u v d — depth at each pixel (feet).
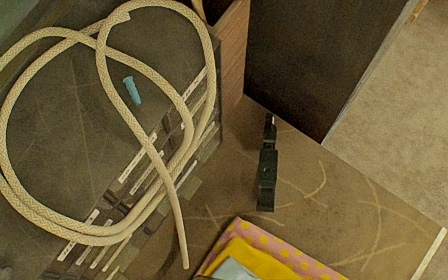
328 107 3.217
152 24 2.107
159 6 2.126
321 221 3.279
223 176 3.341
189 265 3.212
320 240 3.252
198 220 3.276
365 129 6.528
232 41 2.493
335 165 3.362
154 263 3.214
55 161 1.975
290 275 3.095
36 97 2.033
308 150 3.384
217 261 3.112
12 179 1.923
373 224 3.276
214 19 2.680
